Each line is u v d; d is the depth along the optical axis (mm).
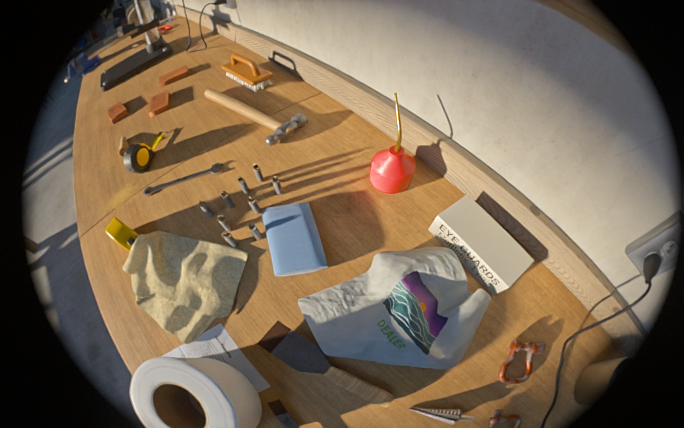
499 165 428
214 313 368
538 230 405
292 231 428
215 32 931
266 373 335
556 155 327
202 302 374
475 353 355
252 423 253
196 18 1009
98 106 681
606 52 175
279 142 563
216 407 219
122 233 375
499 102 353
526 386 314
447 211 425
